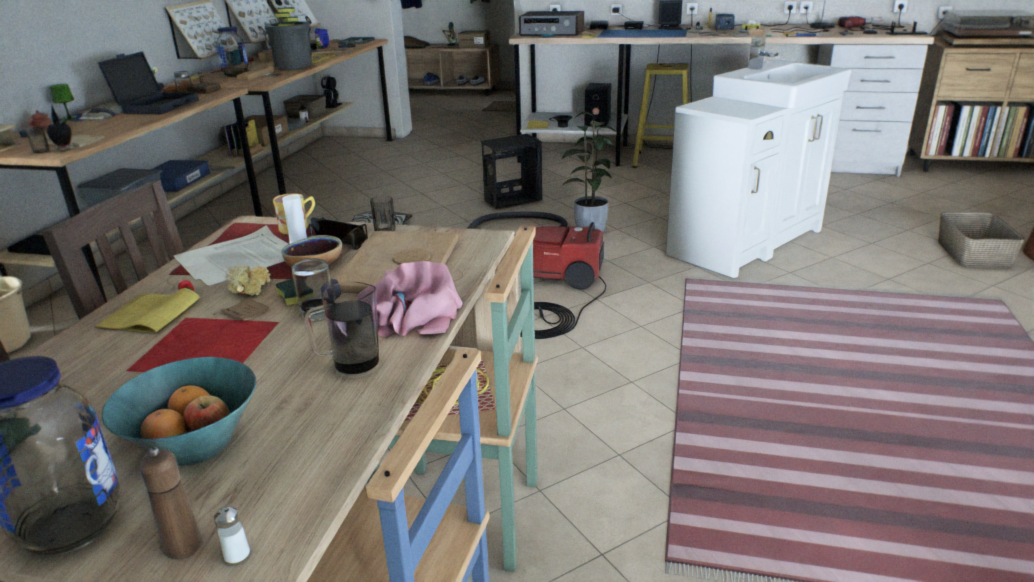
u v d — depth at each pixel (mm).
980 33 4416
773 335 3054
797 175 3661
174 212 4543
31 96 3510
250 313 1767
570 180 4045
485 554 1600
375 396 1442
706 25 5171
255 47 5254
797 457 2370
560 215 4393
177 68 4483
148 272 3880
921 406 2584
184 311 1798
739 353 2940
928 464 2315
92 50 3843
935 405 2586
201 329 1710
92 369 1572
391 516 1109
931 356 2866
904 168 4933
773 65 3788
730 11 5129
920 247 3791
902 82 4522
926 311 3184
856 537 2059
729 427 2521
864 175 4836
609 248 3930
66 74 3696
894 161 4732
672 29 5046
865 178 4782
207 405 1284
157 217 2208
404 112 6106
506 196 4705
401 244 2065
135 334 1704
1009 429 2452
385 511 1108
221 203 4824
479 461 1487
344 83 6048
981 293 3321
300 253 2035
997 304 3215
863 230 4017
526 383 2005
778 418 2555
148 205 2161
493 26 7471
